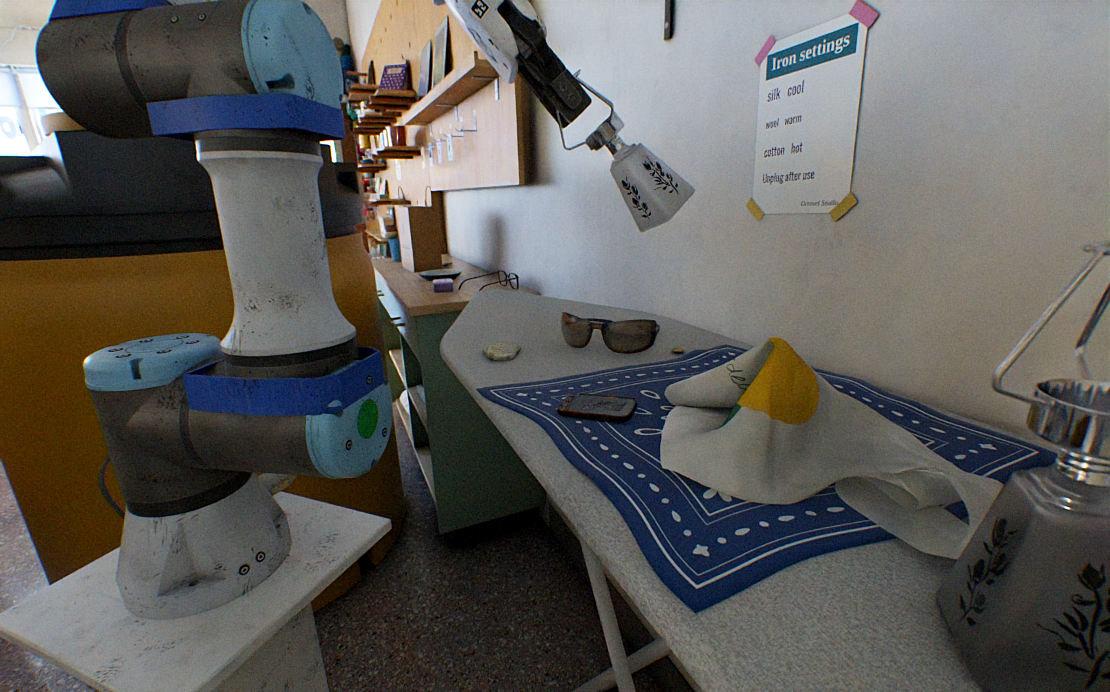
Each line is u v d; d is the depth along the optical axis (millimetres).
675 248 894
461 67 1376
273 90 306
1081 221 413
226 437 362
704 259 830
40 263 997
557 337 739
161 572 398
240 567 422
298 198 342
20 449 1117
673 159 864
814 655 228
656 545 300
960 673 218
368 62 3832
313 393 345
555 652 1258
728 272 784
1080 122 405
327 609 1410
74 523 1151
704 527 315
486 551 1620
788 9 626
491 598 1432
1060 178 420
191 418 365
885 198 552
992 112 455
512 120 1355
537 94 553
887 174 546
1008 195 454
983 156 466
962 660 224
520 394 532
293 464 364
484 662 1237
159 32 304
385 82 2426
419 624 1352
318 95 332
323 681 536
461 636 1311
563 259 1322
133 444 379
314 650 521
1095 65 393
